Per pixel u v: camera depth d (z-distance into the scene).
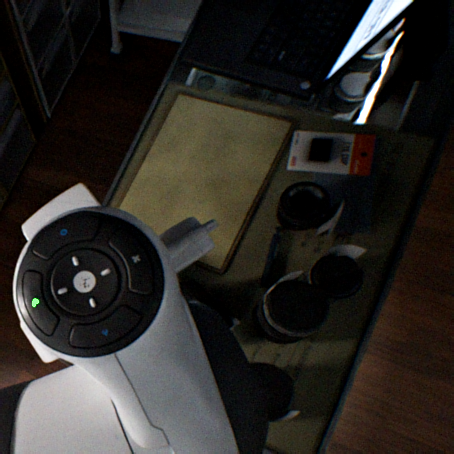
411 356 1.384
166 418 0.213
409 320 1.410
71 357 0.203
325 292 0.620
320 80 0.739
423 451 1.315
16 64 1.659
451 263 1.420
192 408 0.212
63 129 1.940
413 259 1.451
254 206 0.728
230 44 0.800
